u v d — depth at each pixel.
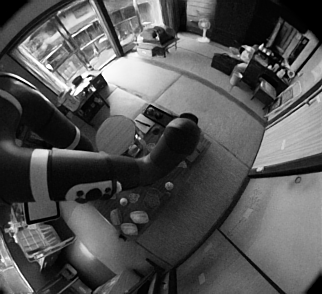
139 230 0.661
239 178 1.250
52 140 0.248
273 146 0.937
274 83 1.125
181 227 1.244
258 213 0.716
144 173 0.270
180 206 1.298
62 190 0.128
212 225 1.190
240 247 0.630
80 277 1.195
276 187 0.665
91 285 1.140
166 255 1.183
